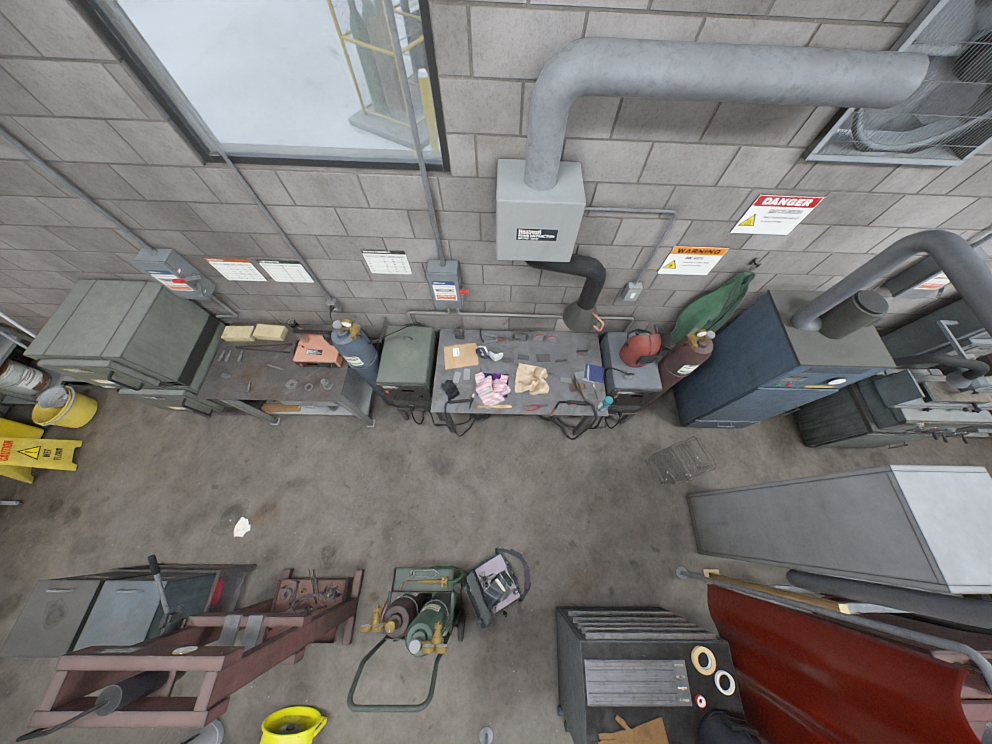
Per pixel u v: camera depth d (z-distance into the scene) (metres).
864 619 1.425
